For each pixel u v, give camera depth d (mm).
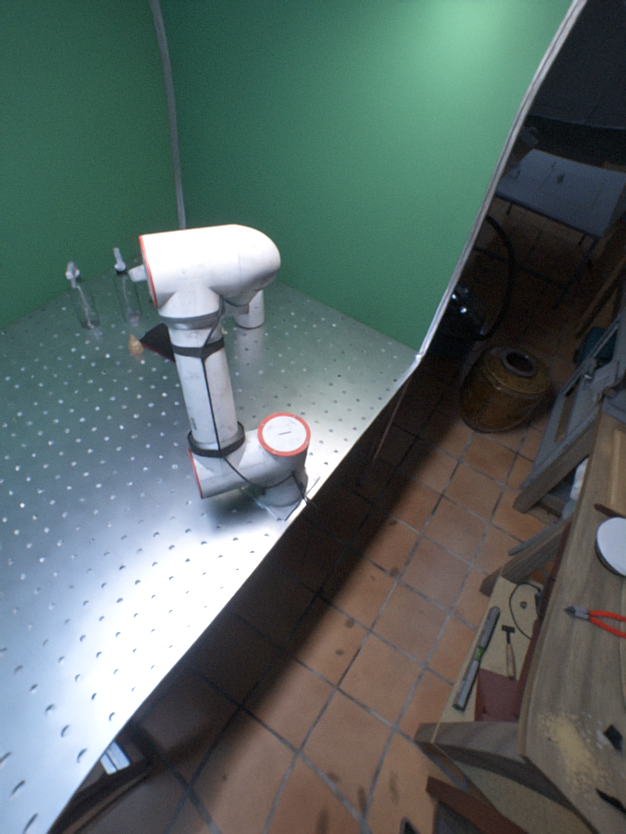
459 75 901
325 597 1785
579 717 848
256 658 1608
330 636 1687
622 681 901
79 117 1193
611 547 1028
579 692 872
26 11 1054
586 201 3191
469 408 2311
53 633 808
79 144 1231
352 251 1371
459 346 2634
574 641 933
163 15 1237
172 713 1454
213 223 1666
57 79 1119
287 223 1455
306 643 1662
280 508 1029
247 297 899
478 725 1101
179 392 1242
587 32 6418
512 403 2121
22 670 768
